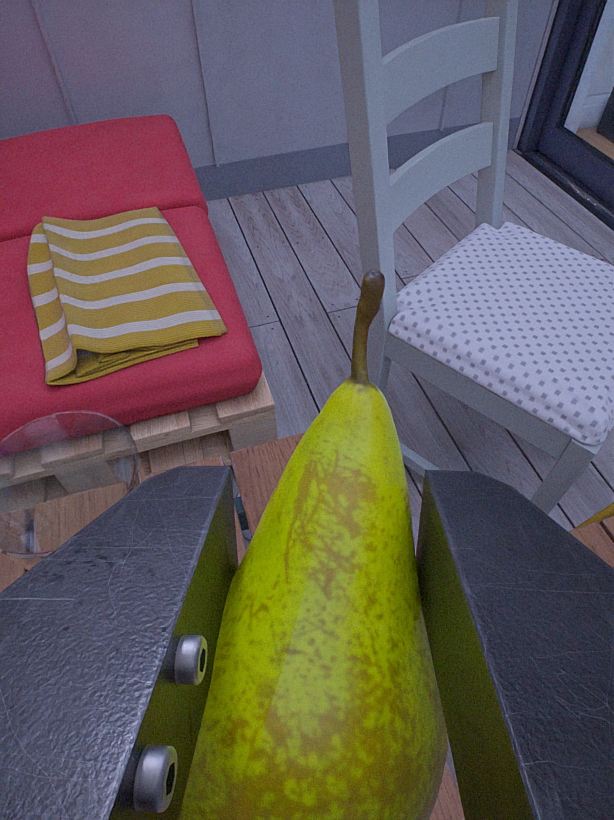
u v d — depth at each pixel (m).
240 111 1.836
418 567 0.102
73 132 1.507
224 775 0.075
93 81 1.624
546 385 0.783
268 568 0.091
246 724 0.077
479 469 1.243
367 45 0.634
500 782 0.052
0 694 0.054
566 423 0.773
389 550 0.091
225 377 0.945
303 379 1.437
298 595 0.086
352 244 1.840
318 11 1.667
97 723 0.051
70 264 1.010
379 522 0.090
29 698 0.054
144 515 0.084
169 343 0.912
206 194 2.030
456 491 0.090
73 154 1.406
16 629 0.062
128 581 0.070
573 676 0.056
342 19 0.624
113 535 0.080
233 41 1.660
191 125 1.821
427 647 0.094
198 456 1.114
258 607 0.087
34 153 1.416
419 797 0.080
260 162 1.998
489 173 1.017
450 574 0.075
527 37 1.937
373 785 0.074
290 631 0.083
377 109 0.692
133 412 0.933
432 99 2.018
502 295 0.907
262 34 1.670
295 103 1.873
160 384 0.912
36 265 1.033
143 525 0.082
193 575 0.072
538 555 0.074
